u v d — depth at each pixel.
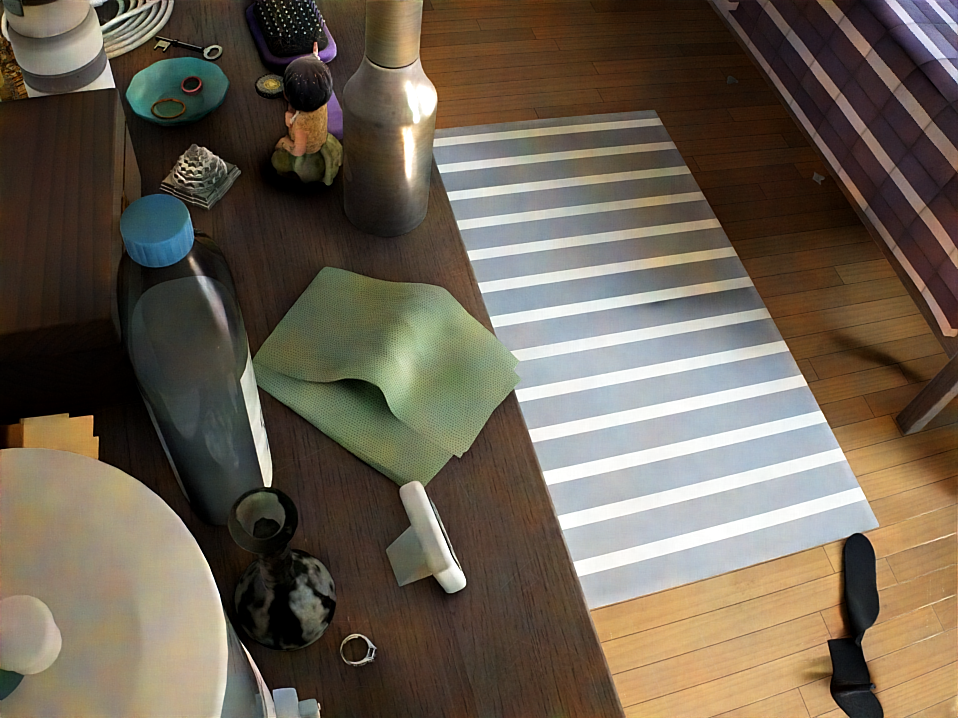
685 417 1.667
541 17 2.381
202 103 0.803
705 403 1.691
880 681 1.409
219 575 0.557
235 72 0.841
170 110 0.793
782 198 2.069
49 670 0.274
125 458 0.596
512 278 1.814
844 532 1.562
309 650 0.537
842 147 1.698
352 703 0.521
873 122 1.607
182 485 0.530
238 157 0.774
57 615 0.285
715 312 1.827
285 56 0.842
